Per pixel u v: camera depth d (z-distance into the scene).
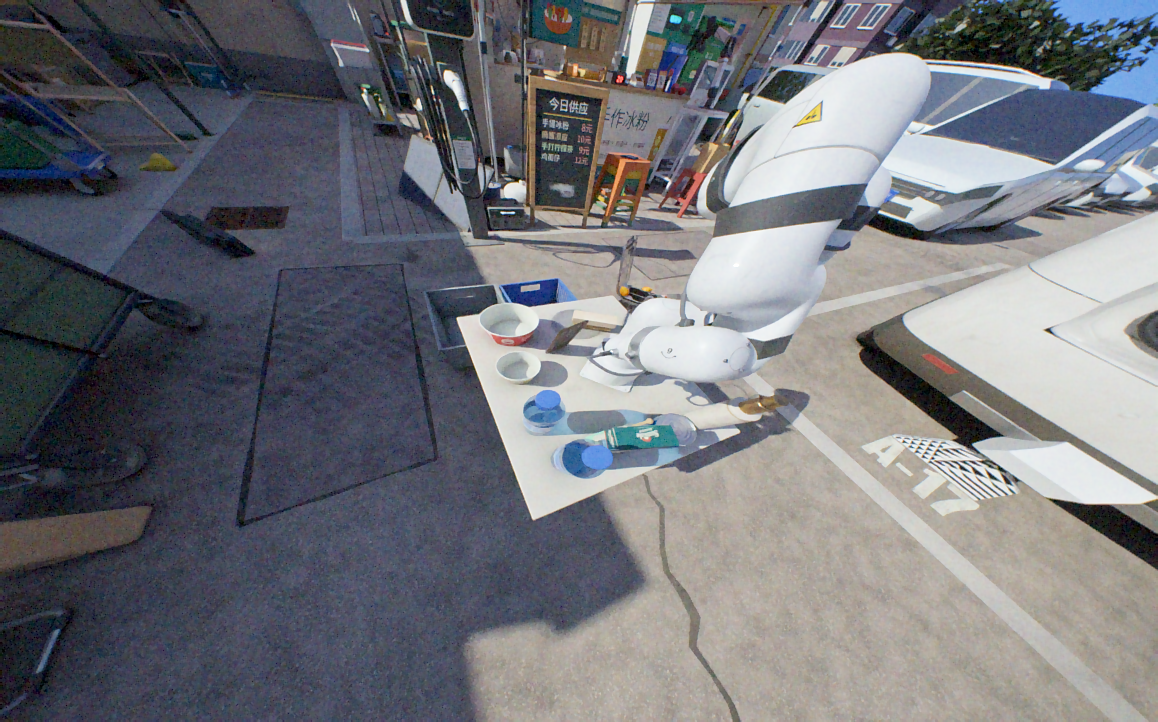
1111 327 0.760
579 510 0.844
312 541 0.711
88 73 2.529
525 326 0.631
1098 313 0.769
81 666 0.540
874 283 2.259
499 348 0.583
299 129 2.848
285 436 0.868
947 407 1.382
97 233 1.376
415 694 0.573
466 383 1.090
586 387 0.546
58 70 2.321
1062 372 0.792
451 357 1.004
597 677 0.623
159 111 2.638
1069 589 0.886
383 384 1.036
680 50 4.296
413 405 0.997
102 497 0.712
